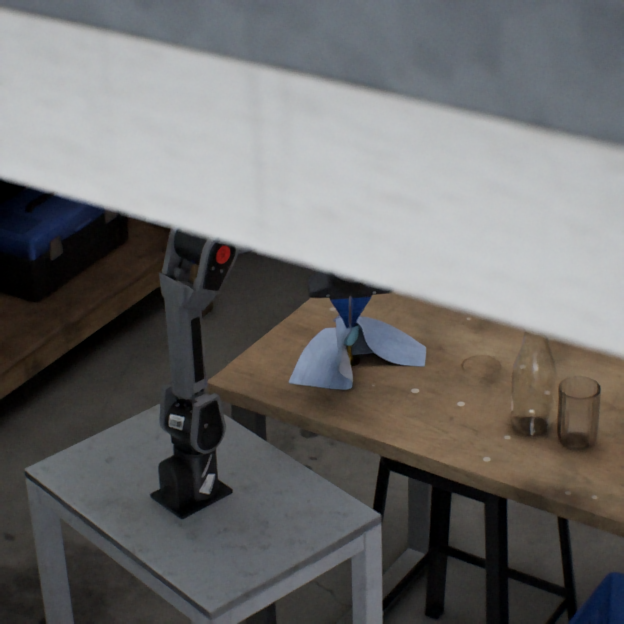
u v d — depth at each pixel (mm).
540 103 315
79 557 3871
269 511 2622
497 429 2834
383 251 407
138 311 4791
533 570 3779
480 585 3743
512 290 391
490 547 3075
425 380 2966
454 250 395
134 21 361
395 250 405
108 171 446
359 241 410
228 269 2485
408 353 3025
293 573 2517
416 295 408
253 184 420
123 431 2818
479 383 2953
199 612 2453
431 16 320
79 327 4330
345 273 416
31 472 2728
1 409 4394
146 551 2549
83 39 430
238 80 408
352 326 2946
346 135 398
